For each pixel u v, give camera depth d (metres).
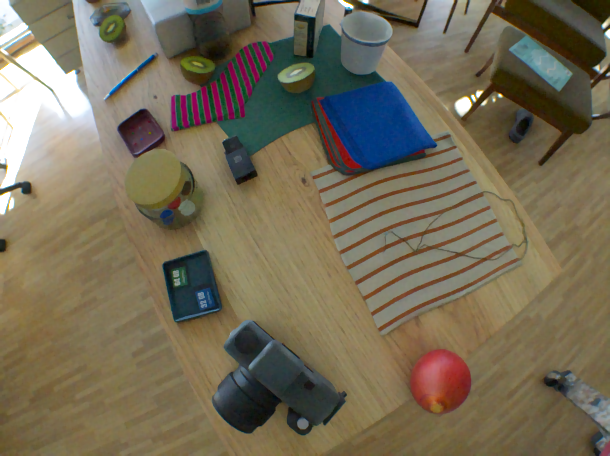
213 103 0.452
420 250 0.395
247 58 0.486
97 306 1.059
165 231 0.394
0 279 1.065
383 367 0.350
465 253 0.395
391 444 0.946
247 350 0.274
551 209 1.240
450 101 1.398
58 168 1.236
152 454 0.905
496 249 0.398
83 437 0.901
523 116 1.314
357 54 0.426
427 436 0.954
